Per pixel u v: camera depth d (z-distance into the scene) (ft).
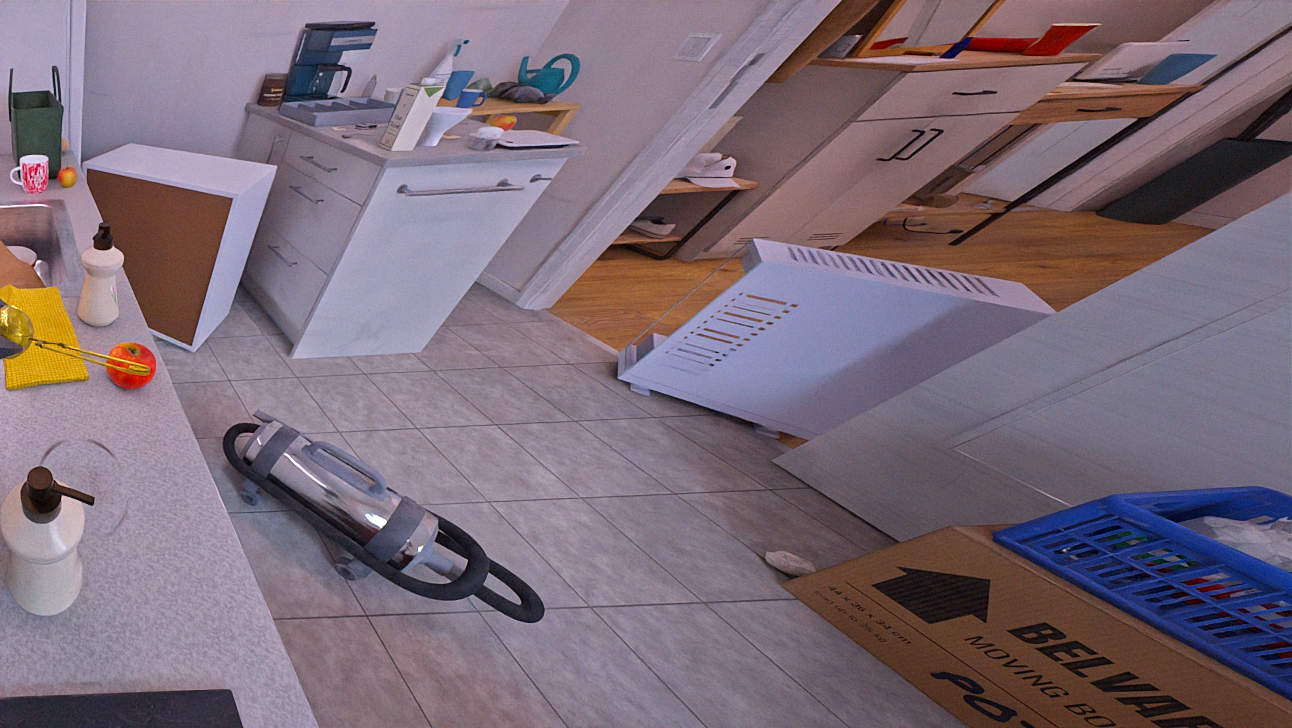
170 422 1.741
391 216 4.759
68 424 1.760
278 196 6.297
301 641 3.483
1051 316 3.238
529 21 6.260
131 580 1.271
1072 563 2.611
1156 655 2.404
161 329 6.570
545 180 4.525
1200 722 2.319
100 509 1.455
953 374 3.592
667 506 4.207
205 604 1.211
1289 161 7.193
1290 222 2.611
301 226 5.808
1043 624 2.672
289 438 4.079
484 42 6.419
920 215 7.269
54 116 3.882
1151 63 6.216
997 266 7.102
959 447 3.567
